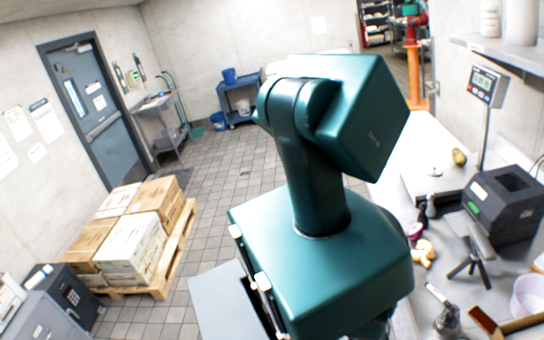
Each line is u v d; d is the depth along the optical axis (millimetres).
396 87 257
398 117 273
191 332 1957
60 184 2600
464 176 1146
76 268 2251
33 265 2130
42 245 2266
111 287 2322
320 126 242
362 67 239
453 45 1577
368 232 306
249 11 4477
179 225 2857
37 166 2353
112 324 2146
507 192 834
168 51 4910
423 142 1689
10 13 1901
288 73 304
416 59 3725
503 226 841
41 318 1520
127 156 3910
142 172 4216
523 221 831
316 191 292
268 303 285
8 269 1891
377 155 267
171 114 5281
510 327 484
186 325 2017
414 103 4068
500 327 480
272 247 325
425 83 4177
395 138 280
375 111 246
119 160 3720
